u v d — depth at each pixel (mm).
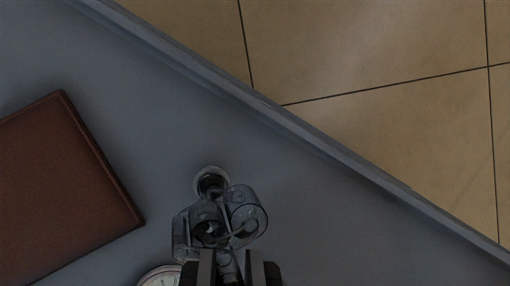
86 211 321
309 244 364
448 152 1324
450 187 1346
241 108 336
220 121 335
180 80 326
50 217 318
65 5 306
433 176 1331
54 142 309
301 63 1212
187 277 196
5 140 305
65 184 316
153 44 297
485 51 1285
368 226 369
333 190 359
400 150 1300
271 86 1211
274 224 356
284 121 320
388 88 1261
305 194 356
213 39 1167
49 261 324
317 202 359
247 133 340
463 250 386
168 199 340
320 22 1200
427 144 1310
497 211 1387
